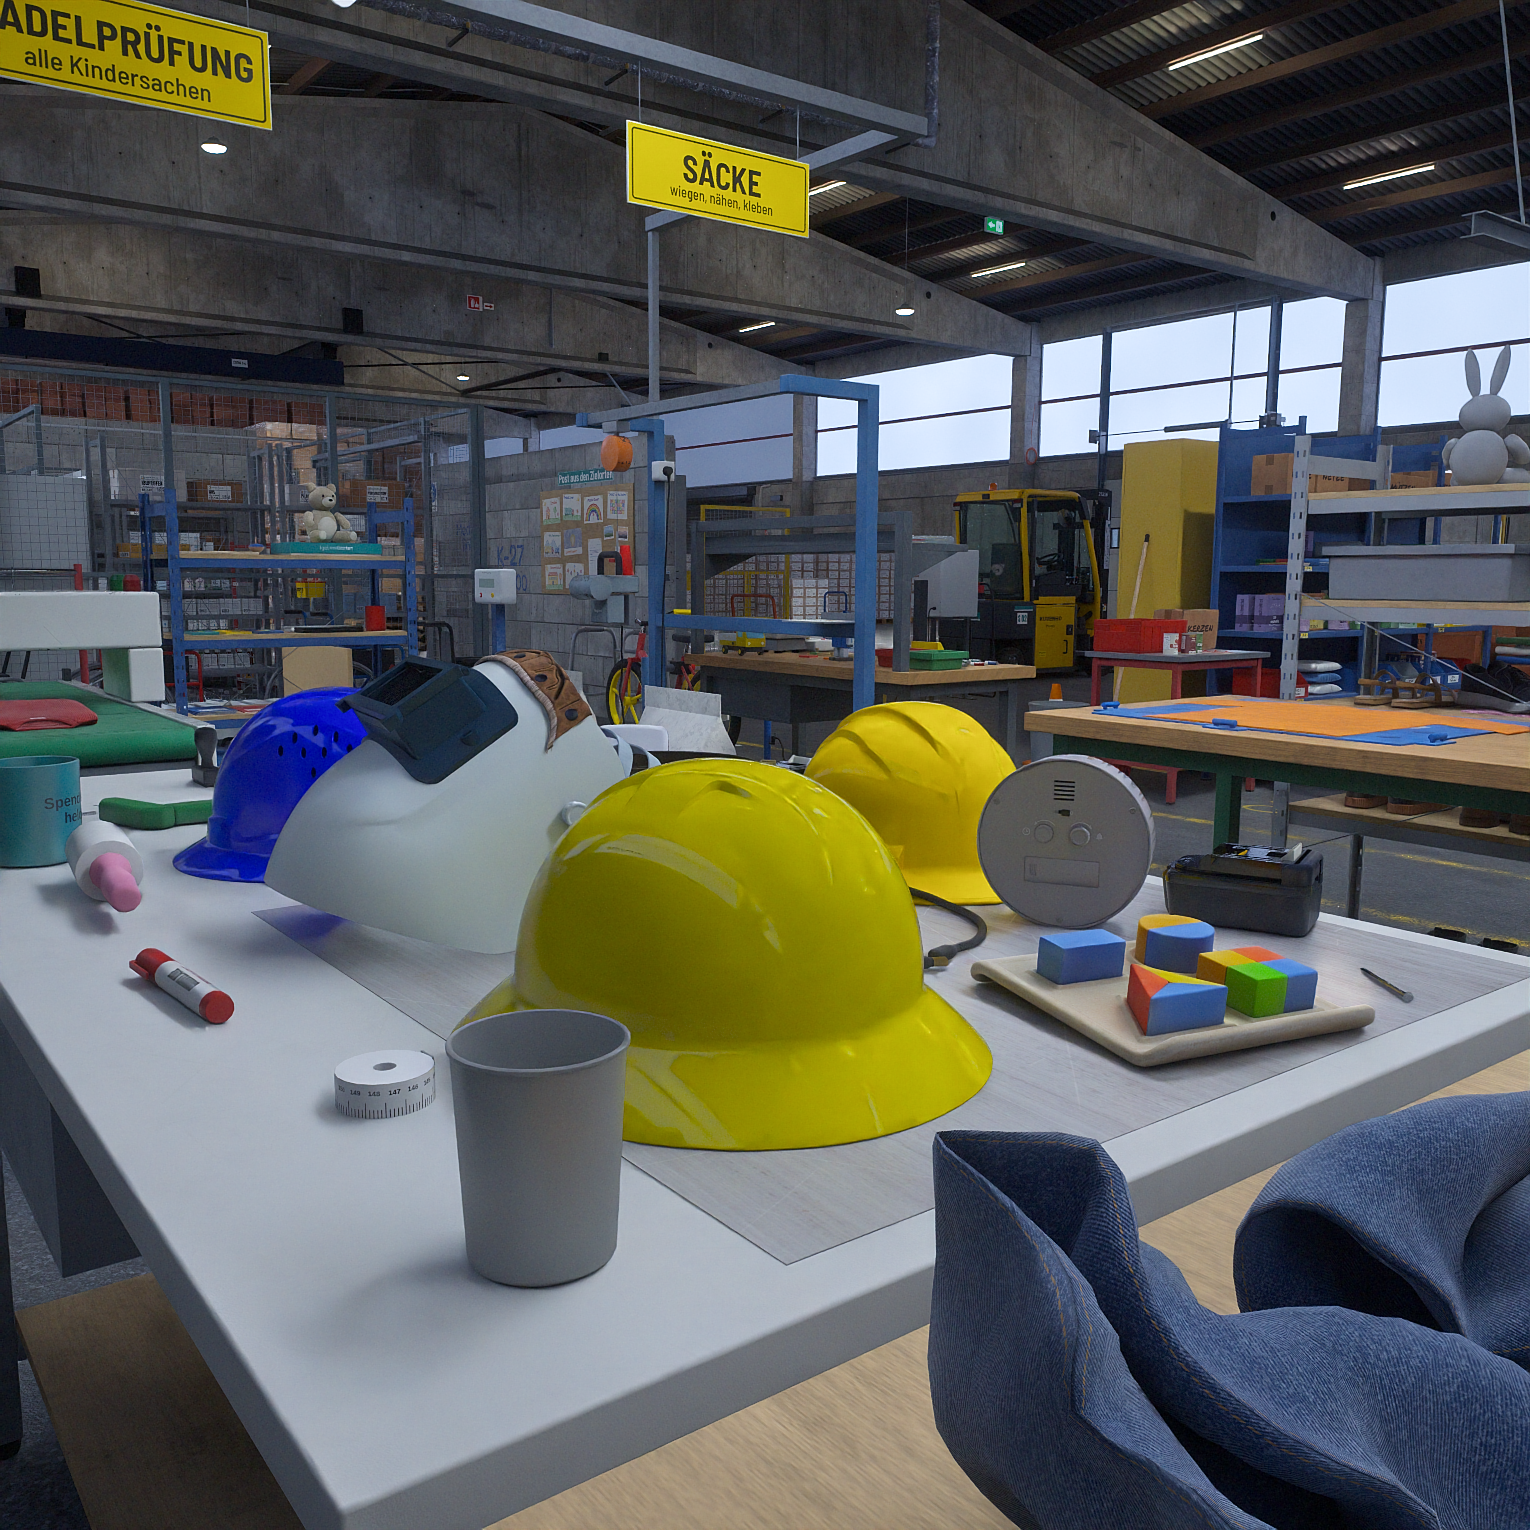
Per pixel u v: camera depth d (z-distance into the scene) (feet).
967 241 92.120
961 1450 1.061
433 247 77.766
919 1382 1.494
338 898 3.054
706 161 11.711
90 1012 2.734
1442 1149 1.396
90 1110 2.237
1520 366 80.001
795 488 132.143
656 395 17.047
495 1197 1.666
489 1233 1.682
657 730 5.626
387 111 74.970
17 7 8.516
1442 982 2.978
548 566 37.454
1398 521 28.495
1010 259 94.419
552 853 2.483
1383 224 81.430
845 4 58.496
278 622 29.457
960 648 49.330
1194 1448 1.039
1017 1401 0.970
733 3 55.073
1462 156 69.958
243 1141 2.118
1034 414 108.927
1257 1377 0.992
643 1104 2.143
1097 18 63.083
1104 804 3.347
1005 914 3.557
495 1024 1.820
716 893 2.215
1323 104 67.127
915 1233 1.833
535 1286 1.684
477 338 110.000
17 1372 5.736
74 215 67.044
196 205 69.881
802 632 14.984
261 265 99.192
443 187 77.716
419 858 3.059
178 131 68.966
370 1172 2.011
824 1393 1.473
